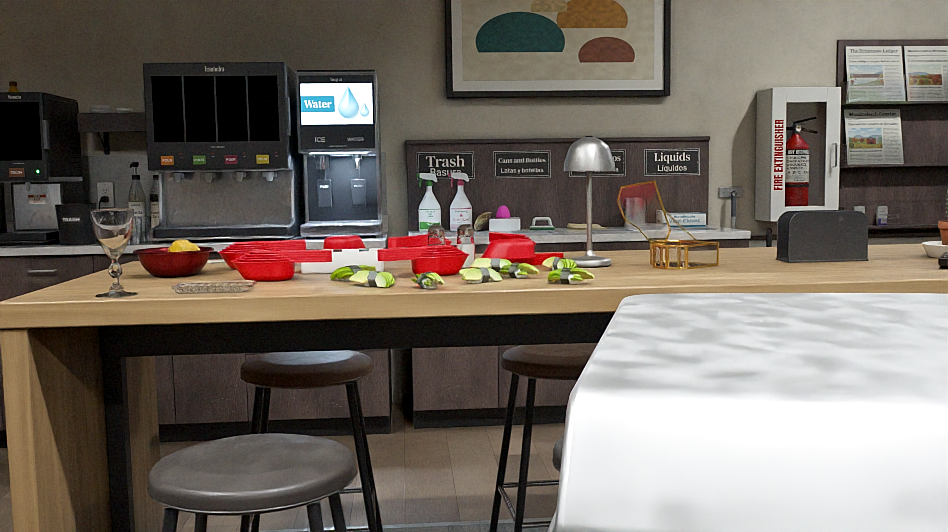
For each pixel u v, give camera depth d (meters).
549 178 4.666
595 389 0.642
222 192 4.178
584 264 2.014
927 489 0.552
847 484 0.562
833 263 2.027
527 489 3.397
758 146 4.729
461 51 4.568
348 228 4.072
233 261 1.865
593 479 0.591
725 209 4.783
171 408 3.986
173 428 4.086
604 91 4.633
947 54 4.766
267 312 1.614
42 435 1.645
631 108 4.692
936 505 0.545
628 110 4.692
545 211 4.681
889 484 0.557
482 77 4.589
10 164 3.947
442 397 4.148
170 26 4.473
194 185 4.165
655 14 4.627
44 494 1.648
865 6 4.738
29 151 3.948
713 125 4.735
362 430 2.632
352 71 4.036
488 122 4.641
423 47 4.579
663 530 0.563
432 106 4.611
